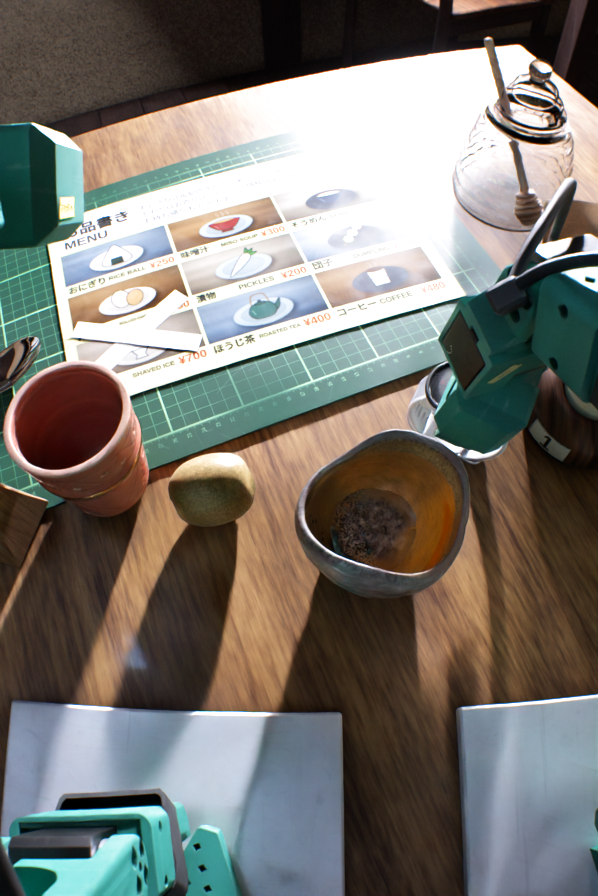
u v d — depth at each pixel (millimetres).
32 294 459
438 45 1203
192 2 1493
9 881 82
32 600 348
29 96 1580
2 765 303
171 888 196
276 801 283
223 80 1737
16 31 1392
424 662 324
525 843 265
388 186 499
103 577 354
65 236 186
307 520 324
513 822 271
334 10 1636
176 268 461
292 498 373
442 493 332
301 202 492
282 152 528
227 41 1638
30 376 421
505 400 254
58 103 1635
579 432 356
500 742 291
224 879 253
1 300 459
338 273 452
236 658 330
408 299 438
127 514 372
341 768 290
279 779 288
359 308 435
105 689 323
